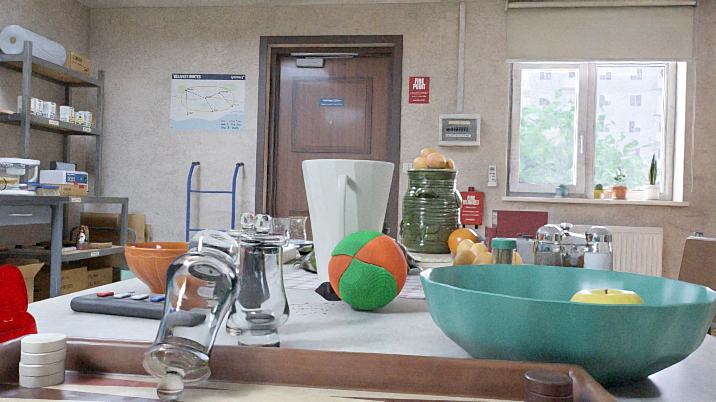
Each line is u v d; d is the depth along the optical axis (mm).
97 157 4192
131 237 4341
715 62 3915
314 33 4291
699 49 3930
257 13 4351
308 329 597
